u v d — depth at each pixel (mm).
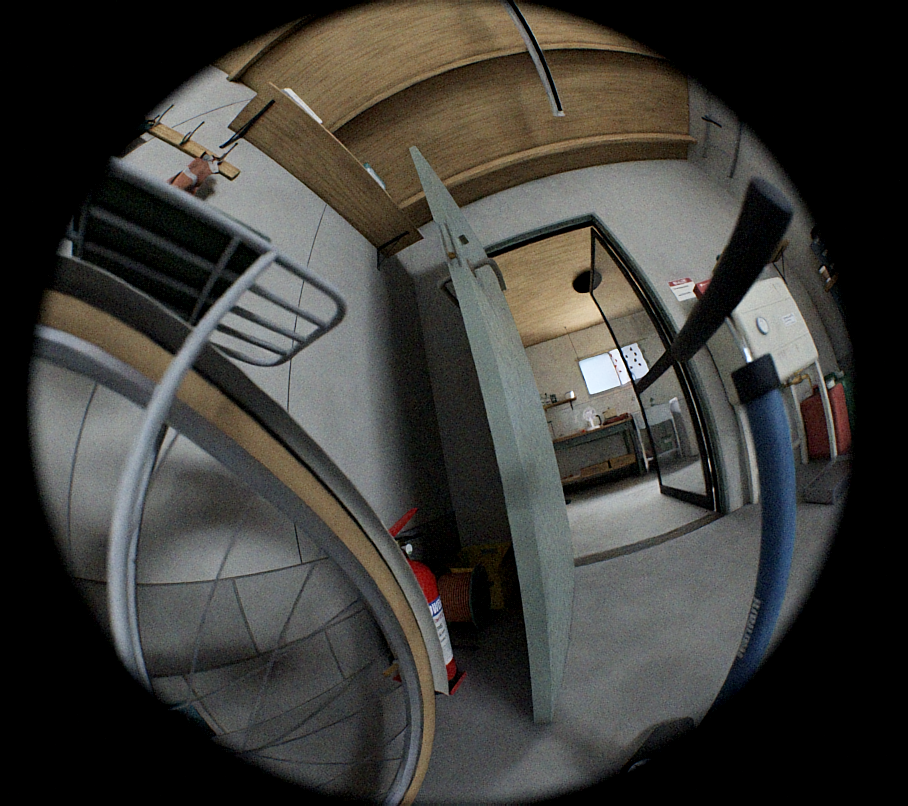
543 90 647
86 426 111
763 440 71
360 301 1049
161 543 202
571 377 3604
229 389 161
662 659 192
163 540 209
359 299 1045
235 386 161
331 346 815
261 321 183
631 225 1073
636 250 1049
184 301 128
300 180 760
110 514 122
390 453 953
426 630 235
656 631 295
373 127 934
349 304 968
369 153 1136
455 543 1160
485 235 1563
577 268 2292
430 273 1703
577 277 2439
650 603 423
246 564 348
